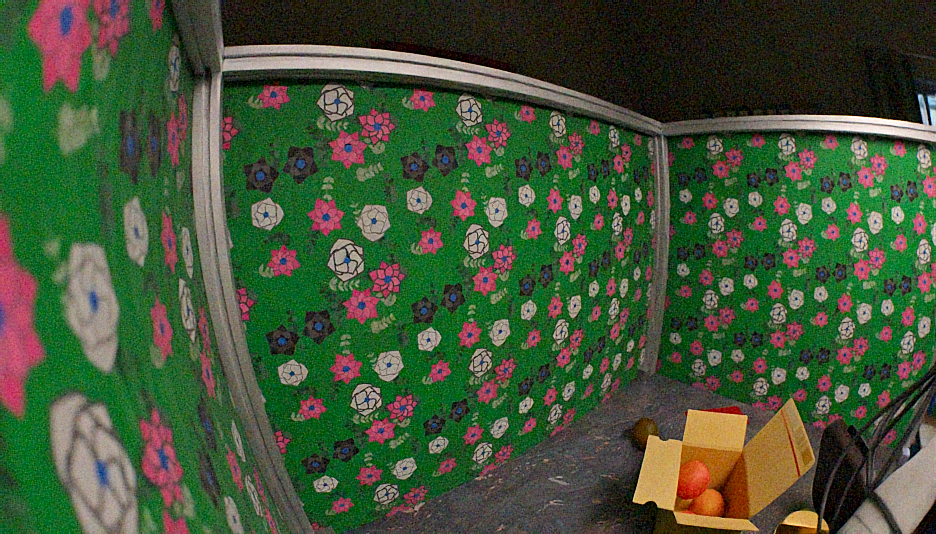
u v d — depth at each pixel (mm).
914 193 243
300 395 496
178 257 261
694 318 951
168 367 181
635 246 951
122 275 131
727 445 480
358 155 499
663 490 430
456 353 645
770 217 688
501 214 658
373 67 450
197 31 240
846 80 632
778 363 684
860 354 431
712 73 1296
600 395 966
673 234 991
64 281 72
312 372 503
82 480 50
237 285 430
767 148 655
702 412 551
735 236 798
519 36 1247
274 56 381
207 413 251
